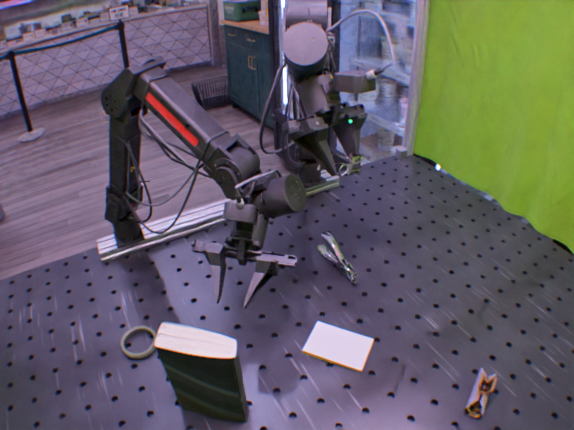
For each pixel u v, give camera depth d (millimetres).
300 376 637
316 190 1104
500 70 909
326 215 1021
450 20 999
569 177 815
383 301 772
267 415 578
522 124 900
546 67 776
